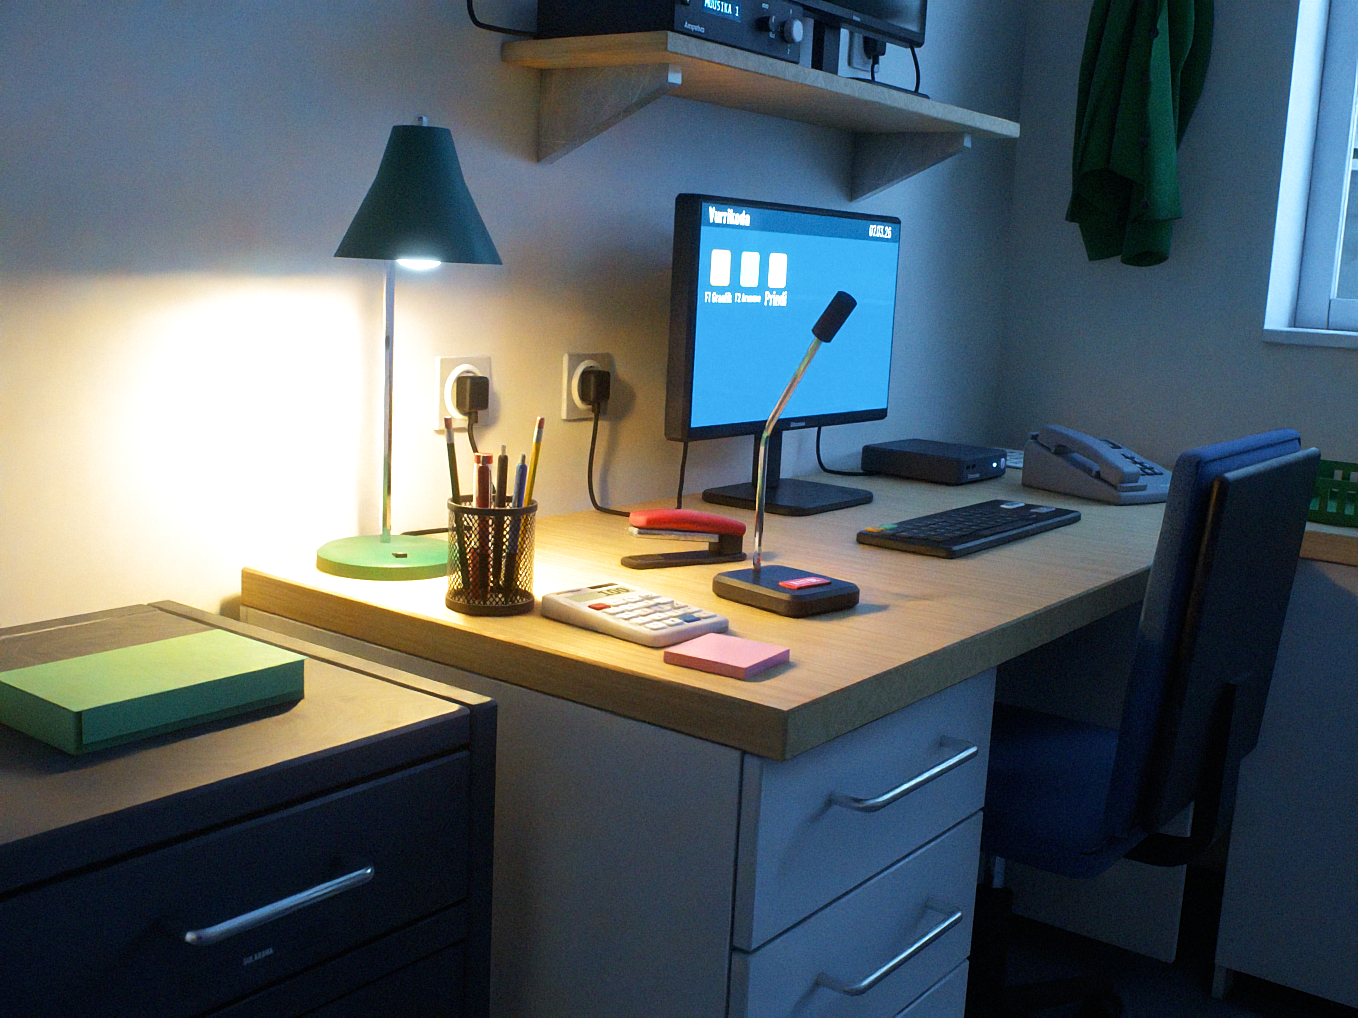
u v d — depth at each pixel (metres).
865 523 1.856
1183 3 2.461
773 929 1.119
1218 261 2.563
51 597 1.293
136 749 0.960
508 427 1.743
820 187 2.226
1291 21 2.444
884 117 2.025
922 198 2.493
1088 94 2.549
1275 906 2.081
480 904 1.126
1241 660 1.665
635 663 1.156
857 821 1.208
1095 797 1.689
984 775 1.413
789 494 1.974
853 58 2.235
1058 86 2.705
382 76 1.511
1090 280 2.709
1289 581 1.773
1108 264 2.685
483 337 1.687
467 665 1.246
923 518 1.833
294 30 1.415
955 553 1.648
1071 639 2.188
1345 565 1.974
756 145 2.073
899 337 2.497
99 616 1.291
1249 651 1.687
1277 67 2.467
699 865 1.114
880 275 2.106
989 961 1.867
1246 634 1.655
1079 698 2.190
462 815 1.092
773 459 2.015
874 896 1.254
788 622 1.316
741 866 1.091
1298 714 2.033
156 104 1.307
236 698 1.035
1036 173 2.750
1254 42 2.485
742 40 1.633
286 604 1.391
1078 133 2.587
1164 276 2.624
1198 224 2.577
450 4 1.572
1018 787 1.699
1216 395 2.591
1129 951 2.311
